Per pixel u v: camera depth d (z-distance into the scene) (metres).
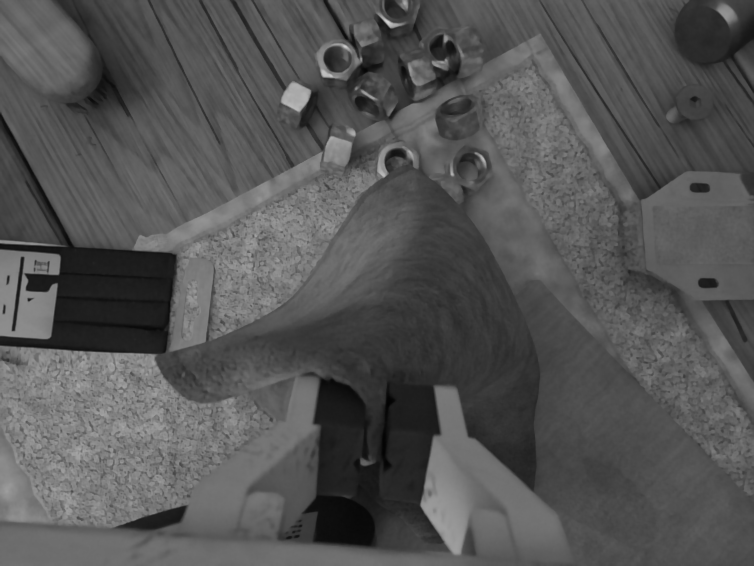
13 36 0.209
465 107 0.236
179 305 0.235
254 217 0.239
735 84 0.254
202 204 0.242
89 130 0.243
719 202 0.229
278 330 0.158
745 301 0.247
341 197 0.241
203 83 0.246
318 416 0.100
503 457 0.226
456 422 0.102
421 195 0.208
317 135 0.246
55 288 0.231
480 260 0.185
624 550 0.232
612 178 0.245
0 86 0.243
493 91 0.246
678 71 0.254
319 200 0.240
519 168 0.244
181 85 0.246
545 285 0.241
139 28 0.247
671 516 0.234
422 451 0.101
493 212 0.242
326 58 0.242
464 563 0.066
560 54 0.253
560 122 0.246
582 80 0.252
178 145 0.244
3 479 0.227
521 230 0.242
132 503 0.228
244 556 0.064
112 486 0.228
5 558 0.061
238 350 0.107
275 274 0.237
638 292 0.242
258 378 0.107
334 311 0.150
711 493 0.234
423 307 0.139
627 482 0.234
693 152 0.251
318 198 0.240
